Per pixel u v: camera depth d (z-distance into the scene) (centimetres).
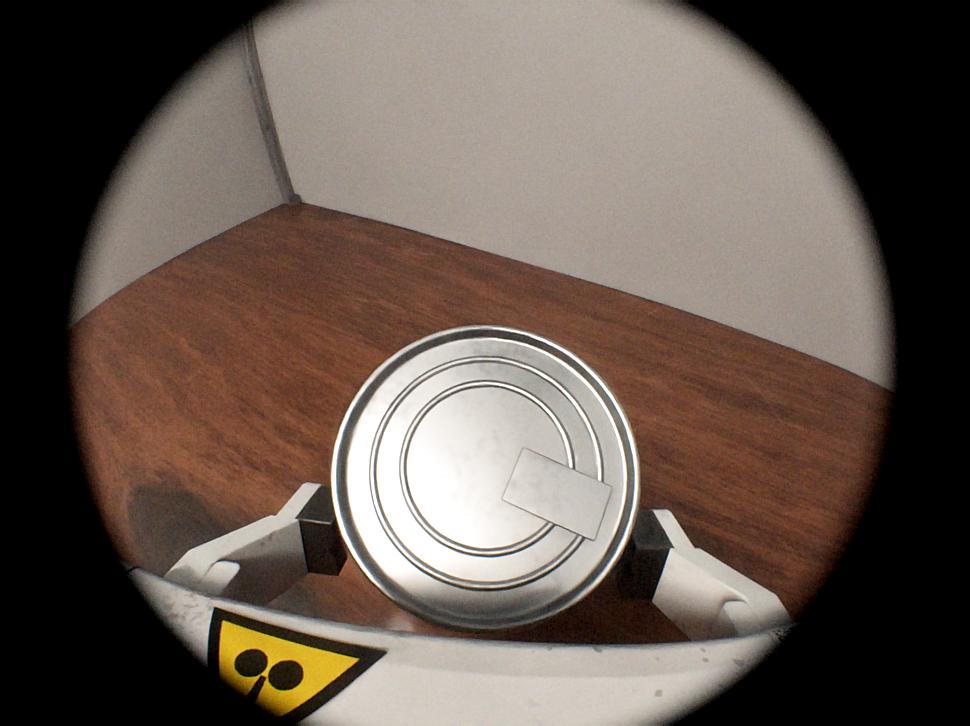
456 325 44.0
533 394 9.7
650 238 42.7
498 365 10.1
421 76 43.5
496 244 55.0
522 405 9.6
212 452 31.2
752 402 35.5
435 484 8.7
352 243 58.9
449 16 36.9
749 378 37.9
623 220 43.1
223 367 38.9
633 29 29.9
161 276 53.2
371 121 51.7
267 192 68.3
